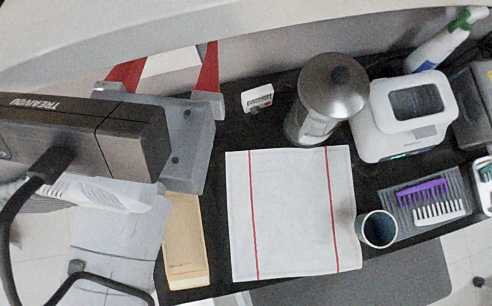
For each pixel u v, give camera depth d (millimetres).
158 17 129
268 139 623
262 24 155
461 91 556
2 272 81
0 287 1389
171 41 151
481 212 592
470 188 603
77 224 180
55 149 106
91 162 113
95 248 171
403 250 1433
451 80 578
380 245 508
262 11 143
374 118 503
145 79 568
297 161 613
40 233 1454
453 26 441
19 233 1452
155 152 115
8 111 106
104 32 129
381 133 506
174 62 495
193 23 140
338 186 603
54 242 1446
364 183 606
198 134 218
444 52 523
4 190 802
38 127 101
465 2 163
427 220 576
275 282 570
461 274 1411
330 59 402
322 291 1397
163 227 211
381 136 509
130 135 101
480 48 670
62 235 1454
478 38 699
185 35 148
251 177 607
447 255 1431
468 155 616
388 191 599
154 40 146
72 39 127
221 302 1397
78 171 119
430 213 581
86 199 149
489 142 519
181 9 130
